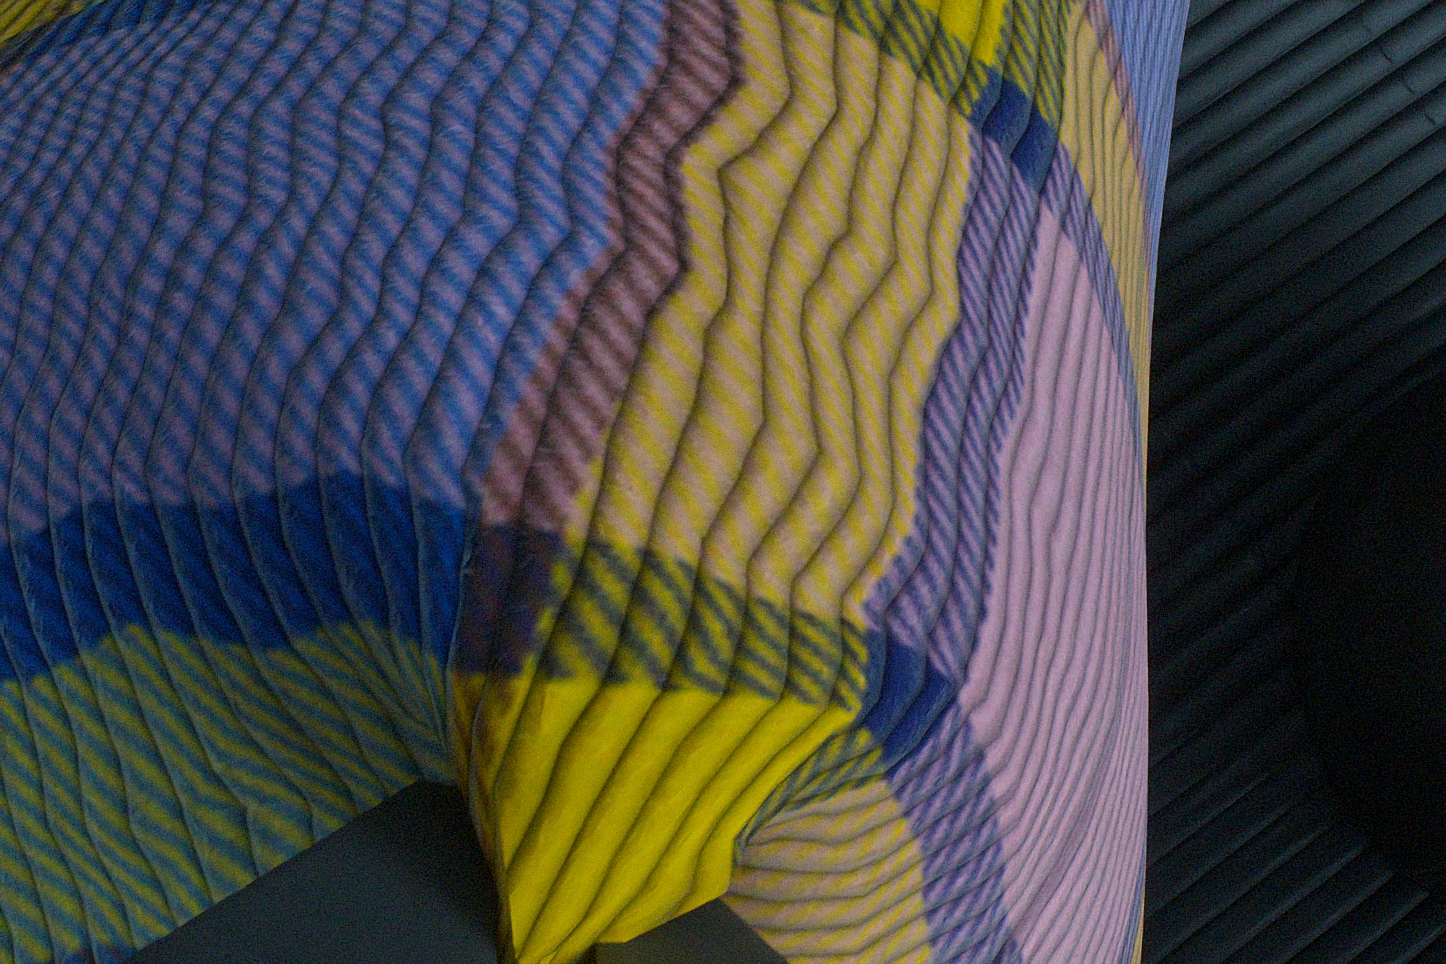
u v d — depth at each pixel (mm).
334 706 101
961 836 108
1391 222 374
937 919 110
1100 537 129
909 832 104
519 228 110
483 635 92
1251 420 363
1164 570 356
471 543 96
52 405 113
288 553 101
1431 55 381
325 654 100
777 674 94
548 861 86
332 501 101
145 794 108
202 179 119
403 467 100
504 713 90
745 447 102
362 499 100
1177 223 367
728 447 102
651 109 118
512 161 114
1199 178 369
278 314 108
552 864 86
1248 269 368
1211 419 362
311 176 116
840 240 116
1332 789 355
